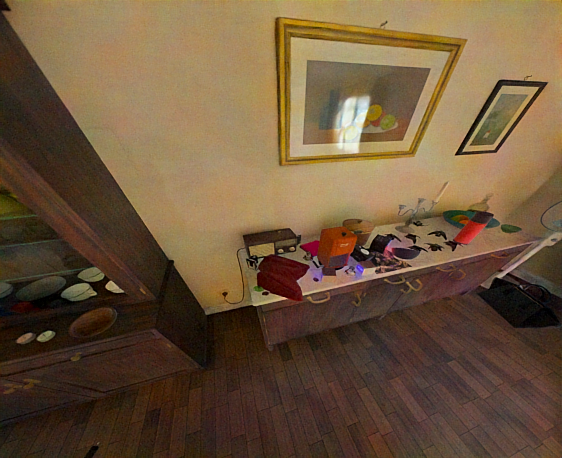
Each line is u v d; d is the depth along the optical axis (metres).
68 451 0.912
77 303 0.728
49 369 0.730
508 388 1.105
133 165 0.736
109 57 0.544
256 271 0.961
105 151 0.684
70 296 0.799
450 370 1.190
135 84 0.593
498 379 1.144
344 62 0.687
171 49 0.565
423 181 1.218
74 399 0.969
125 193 0.796
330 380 1.152
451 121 0.980
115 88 0.587
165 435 0.955
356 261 1.020
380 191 1.176
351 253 0.991
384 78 0.756
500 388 1.105
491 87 0.914
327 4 0.588
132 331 0.694
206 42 0.574
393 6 0.631
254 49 0.611
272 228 1.143
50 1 0.462
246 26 0.574
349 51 0.669
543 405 1.036
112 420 1.007
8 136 0.388
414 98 0.840
